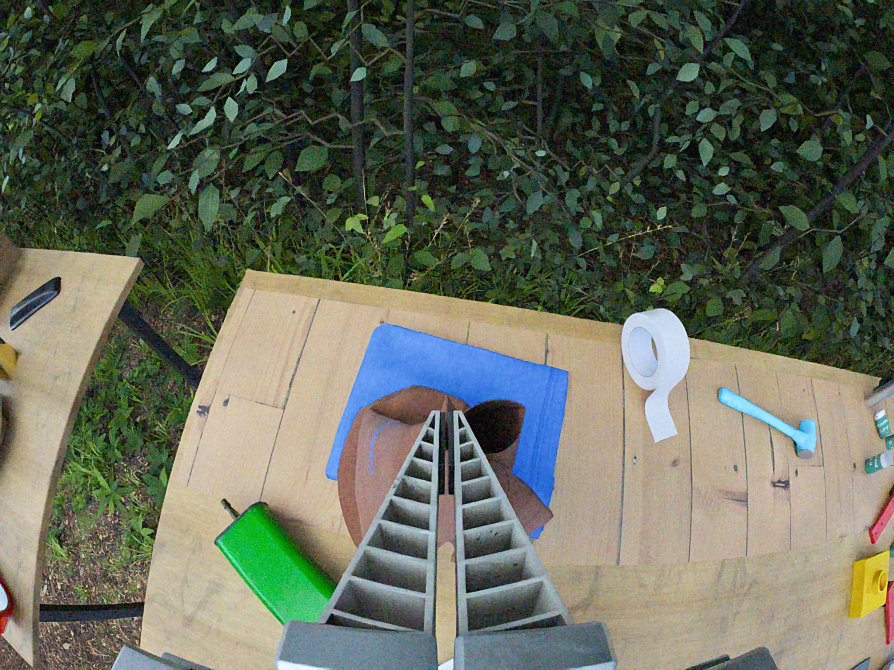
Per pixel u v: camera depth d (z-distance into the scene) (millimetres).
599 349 469
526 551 84
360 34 666
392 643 57
